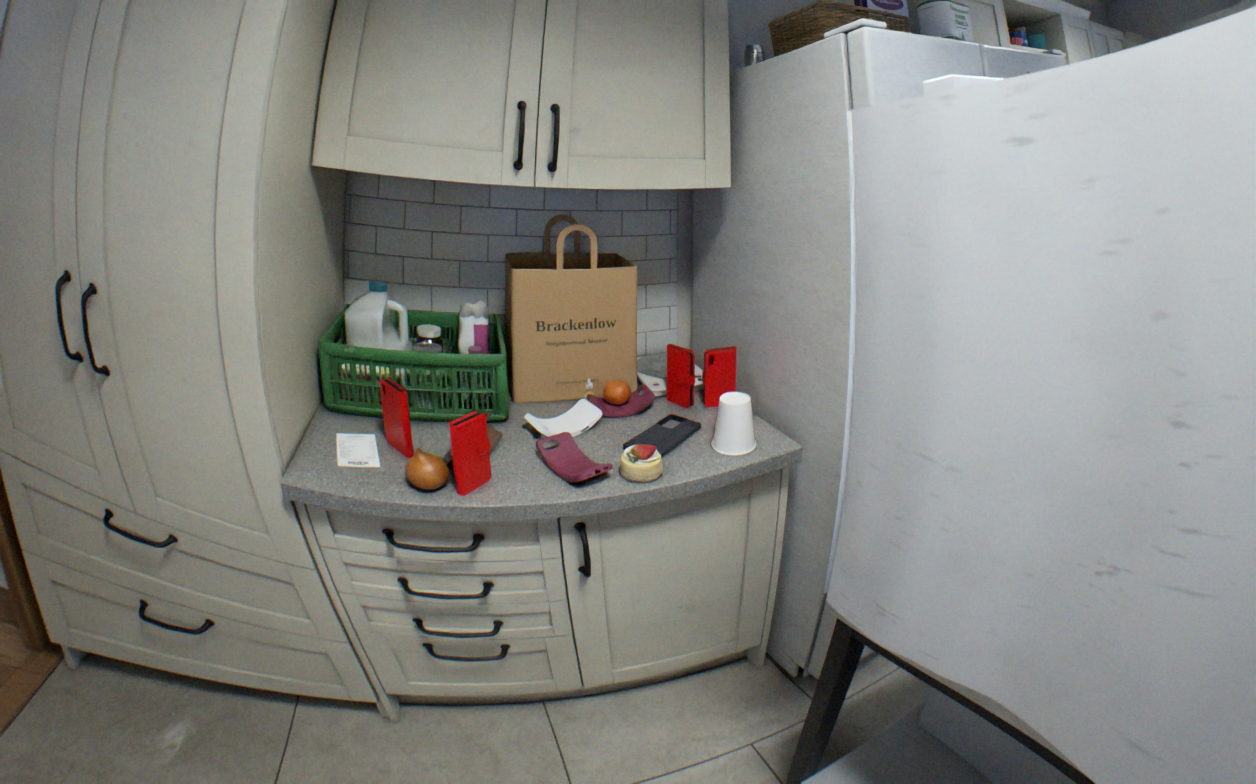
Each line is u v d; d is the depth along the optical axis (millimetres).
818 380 751
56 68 386
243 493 306
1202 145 181
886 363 364
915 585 204
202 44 552
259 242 520
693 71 1189
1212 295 141
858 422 370
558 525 530
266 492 329
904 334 356
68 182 347
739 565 579
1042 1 2056
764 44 1700
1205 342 131
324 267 823
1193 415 110
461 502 461
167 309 391
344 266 976
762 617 515
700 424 791
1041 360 239
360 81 874
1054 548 134
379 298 866
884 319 383
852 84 851
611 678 336
